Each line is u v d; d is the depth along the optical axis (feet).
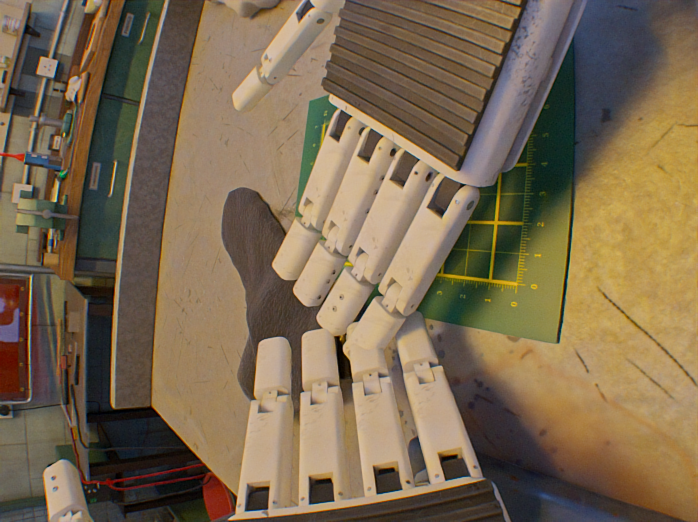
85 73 3.875
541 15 0.318
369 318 0.545
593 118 0.491
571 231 0.509
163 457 5.101
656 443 0.403
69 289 5.391
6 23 4.442
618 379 0.448
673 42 0.409
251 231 1.037
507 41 0.328
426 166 0.478
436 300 0.644
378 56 0.446
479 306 0.589
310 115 0.921
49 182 5.415
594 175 0.489
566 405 0.493
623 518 0.375
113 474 5.047
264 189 1.057
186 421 1.331
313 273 0.616
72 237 3.929
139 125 1.492
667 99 0.418
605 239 0.476
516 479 0.481
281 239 0.944
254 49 1.184
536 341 0.533
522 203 0.552
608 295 0.468
